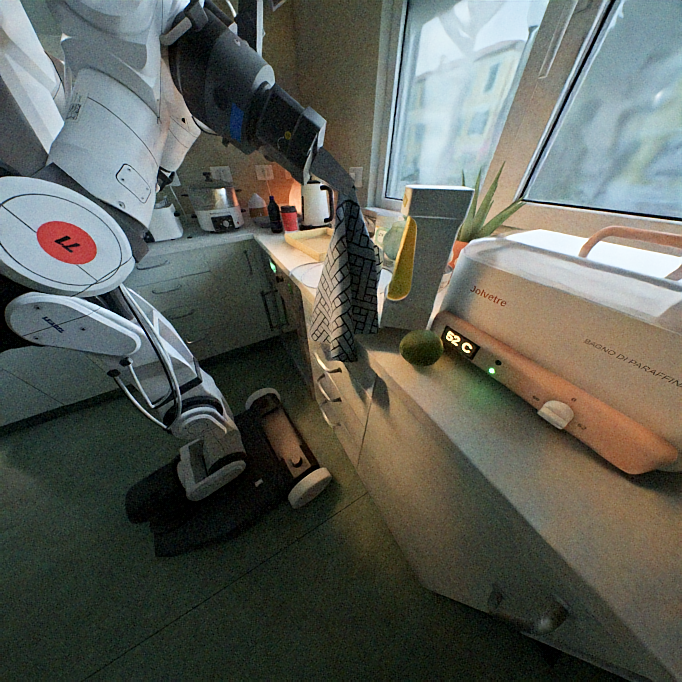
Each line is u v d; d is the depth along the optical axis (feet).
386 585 2.270
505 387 1.005
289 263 2.329
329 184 0.876
